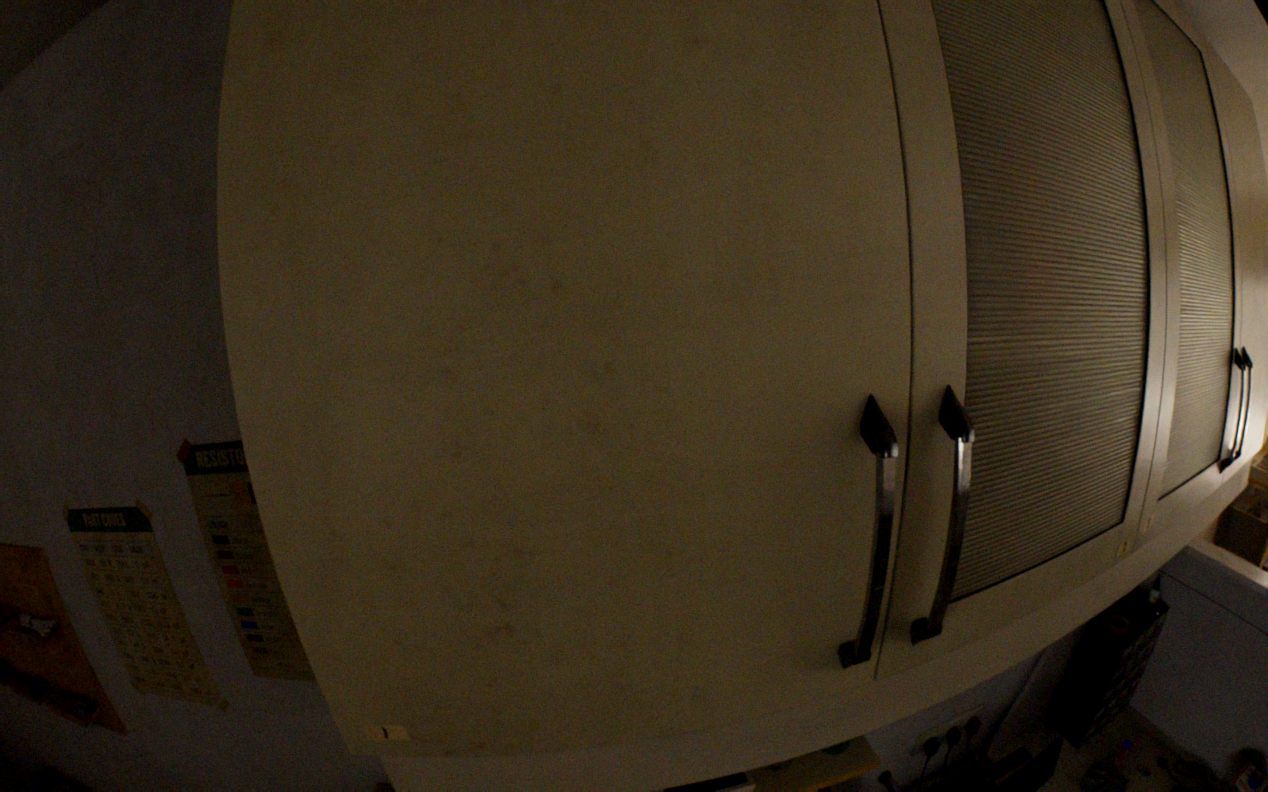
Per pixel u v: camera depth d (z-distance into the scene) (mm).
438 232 314
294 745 735
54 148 447
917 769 989
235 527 643
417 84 291
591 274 334
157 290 558
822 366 369
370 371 325
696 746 466
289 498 332
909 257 367
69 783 647
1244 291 492
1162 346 443
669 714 414
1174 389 466
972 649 507
